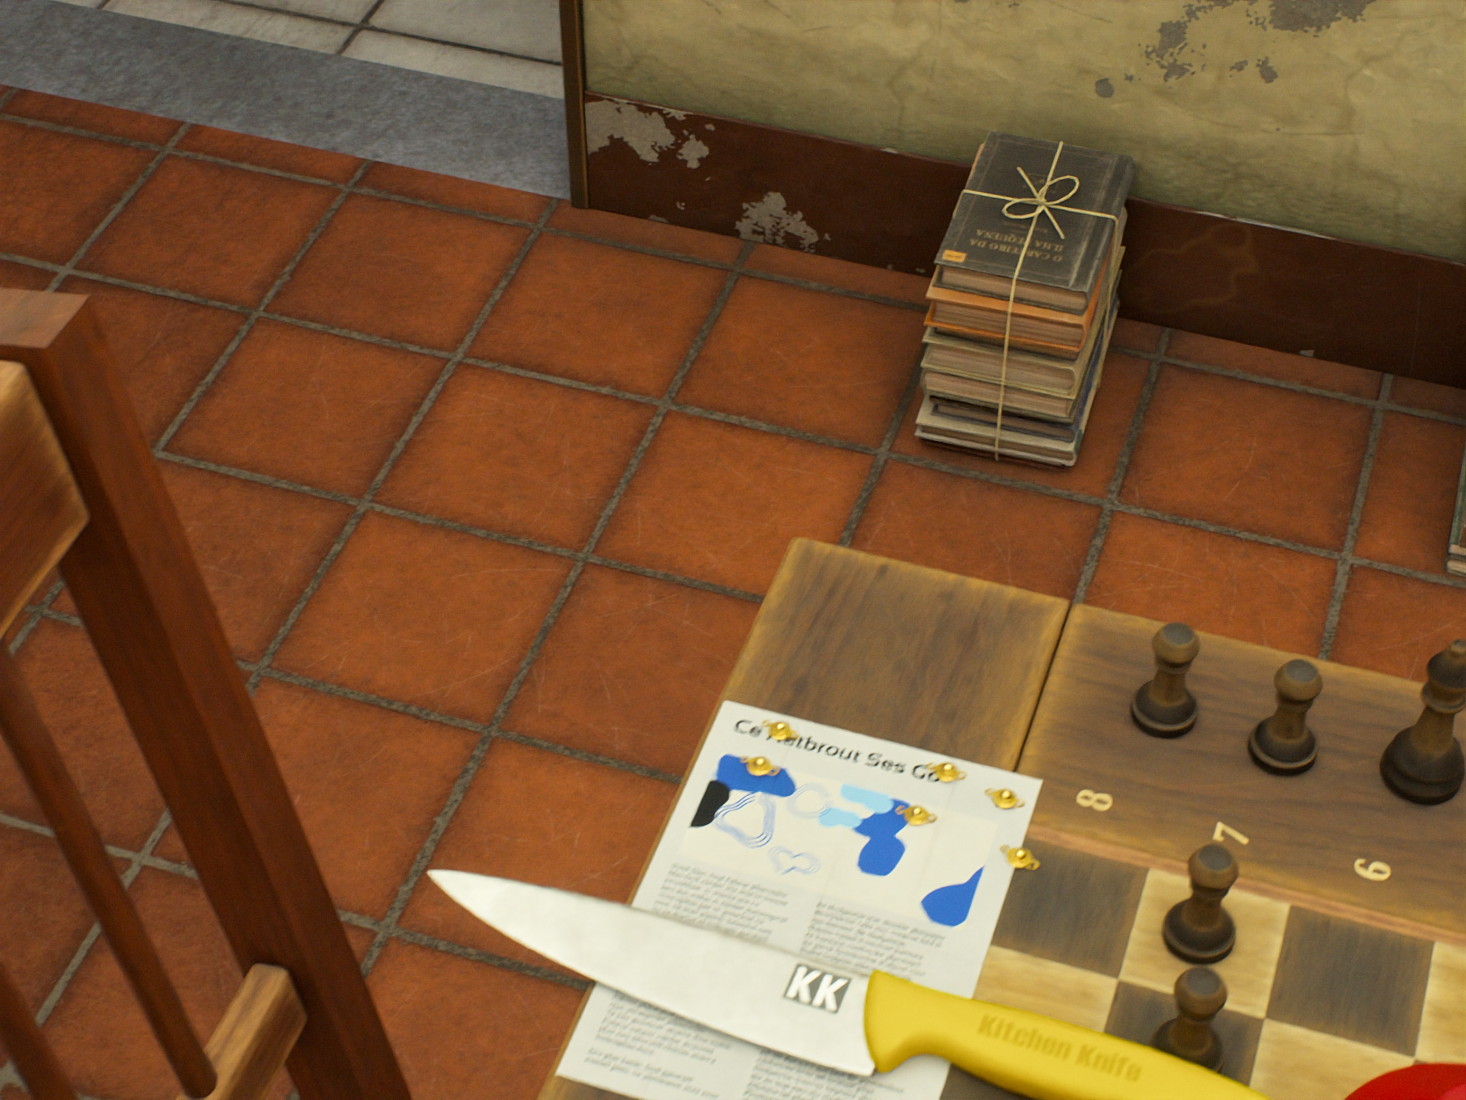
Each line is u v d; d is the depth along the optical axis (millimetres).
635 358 2249
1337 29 2016
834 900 899
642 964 873
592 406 2204
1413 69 2017
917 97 2198
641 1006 867
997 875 906
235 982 1774
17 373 831
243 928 1043
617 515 2107
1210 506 2109
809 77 2222
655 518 2104
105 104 2535
